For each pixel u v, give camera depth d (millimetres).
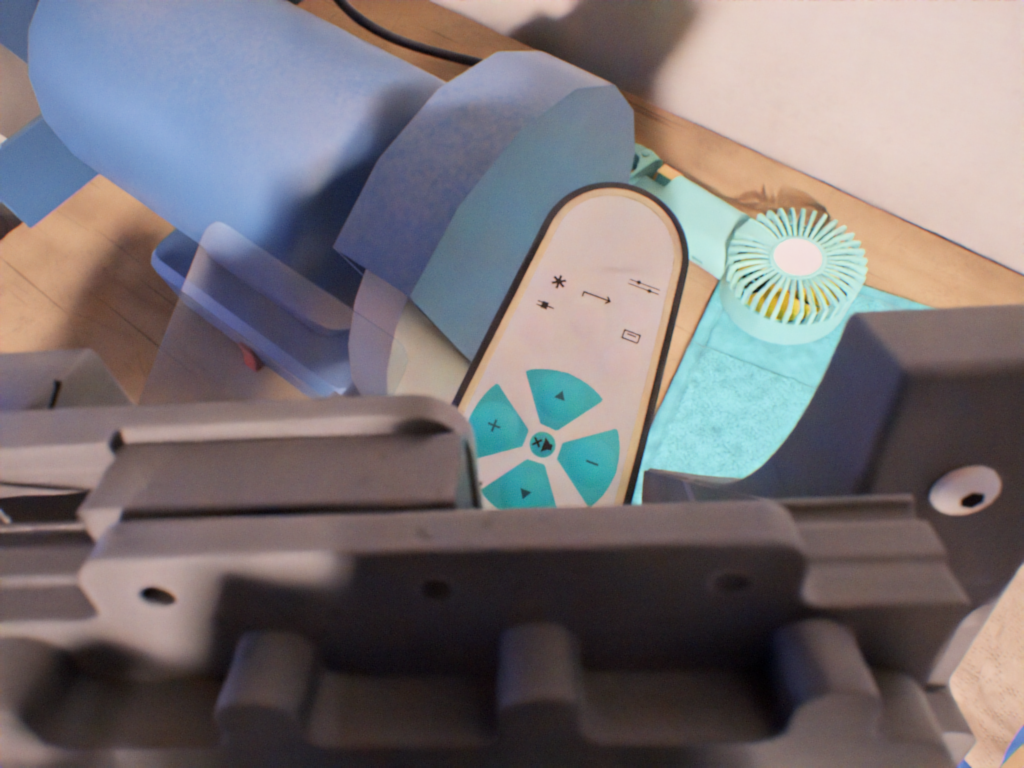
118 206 506
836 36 408
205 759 52
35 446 55
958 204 440
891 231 456
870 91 420
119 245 490
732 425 398
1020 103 373
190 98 272
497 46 558
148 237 492
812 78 437
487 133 210
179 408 58
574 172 262
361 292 231
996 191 418
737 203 474
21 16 338
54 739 51
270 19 282
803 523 54
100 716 53
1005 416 59
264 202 263
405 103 265
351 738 50
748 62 457
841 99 436
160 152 285
